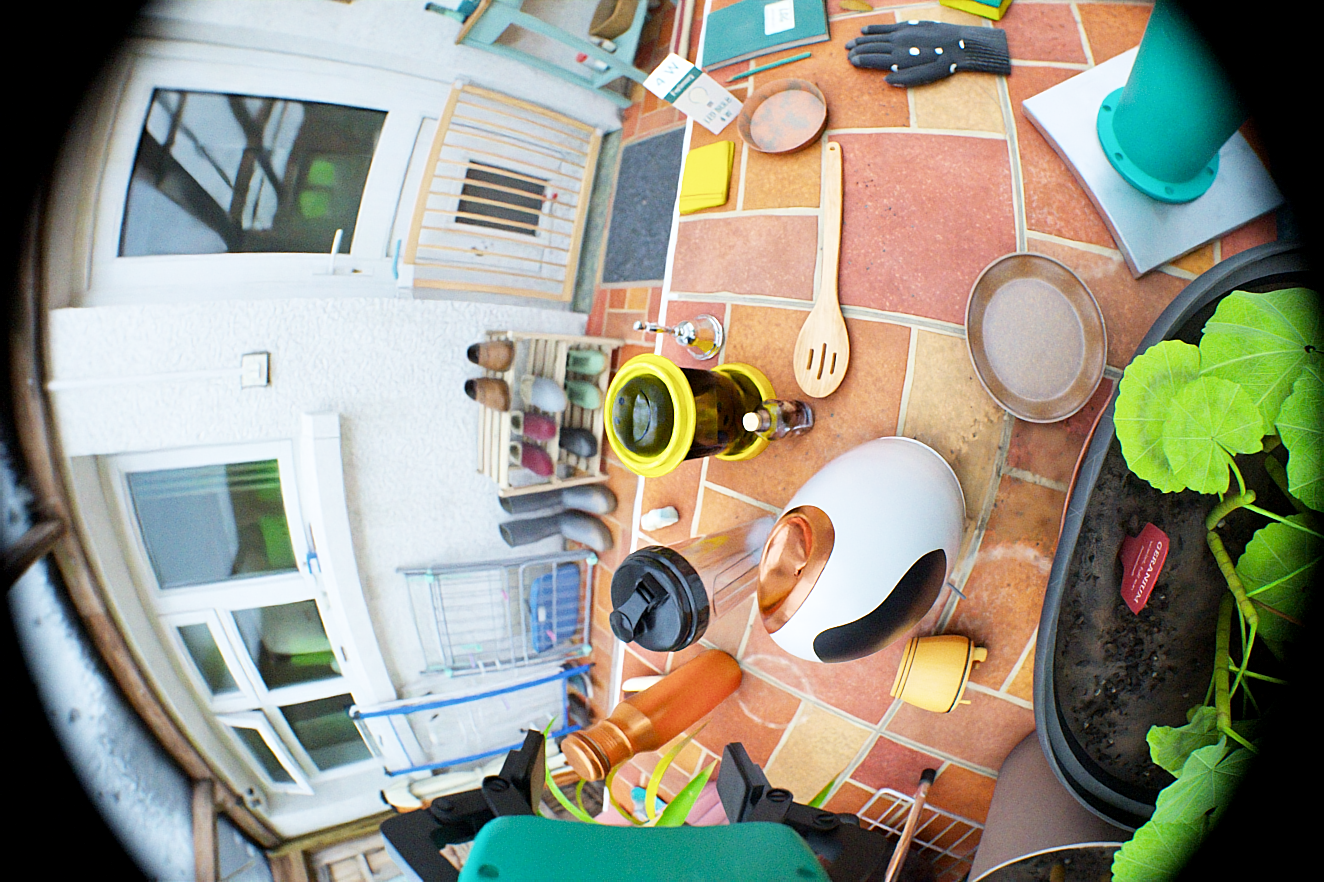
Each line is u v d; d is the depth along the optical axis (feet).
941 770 0.940
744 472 1.581
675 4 3.732
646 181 4.497
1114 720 0.323
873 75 0.960
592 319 5.357
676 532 1.839
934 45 0.705
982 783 0.798
